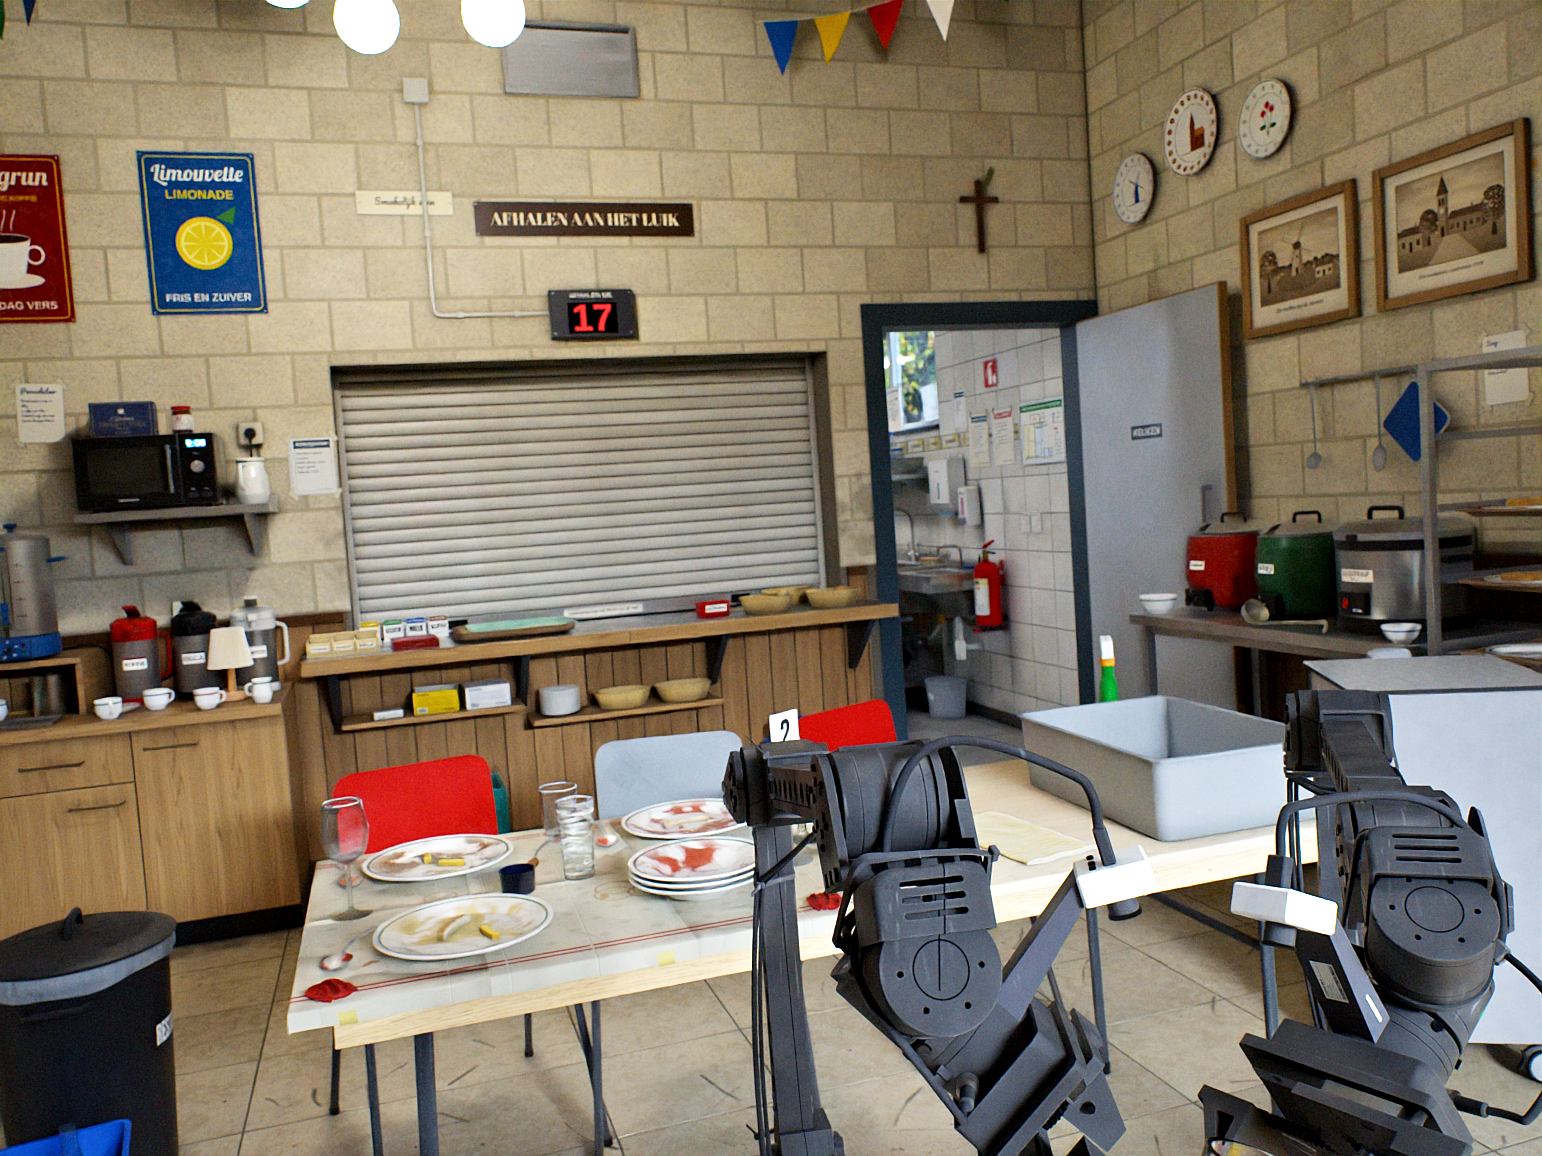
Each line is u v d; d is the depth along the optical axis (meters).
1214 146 4.829
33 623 4.047
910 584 7.102
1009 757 6.052
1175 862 2.034
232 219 4.531
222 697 4.200
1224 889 3.957
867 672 5.391
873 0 5.292
